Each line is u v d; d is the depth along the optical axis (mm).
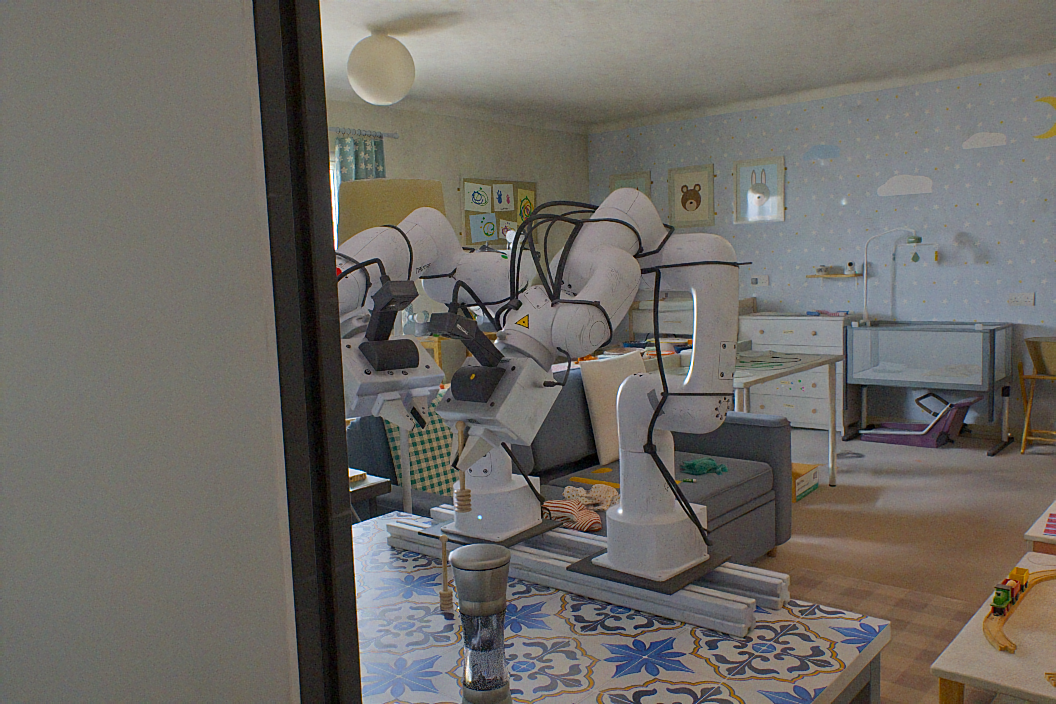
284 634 449
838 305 6664
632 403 1272
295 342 445
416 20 4306
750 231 7060
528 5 4125
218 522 478
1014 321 5912
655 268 1240
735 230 7143
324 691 479
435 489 3004
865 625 1187
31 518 640
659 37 4826
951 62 5816
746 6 4288
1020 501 4597
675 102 6901
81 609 602
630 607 1270
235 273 443
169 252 480
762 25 4660
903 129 6235
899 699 2633
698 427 1213
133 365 519
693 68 5665
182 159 462
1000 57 5726
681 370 4469
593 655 1127
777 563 3814
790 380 6538
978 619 2174
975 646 2029
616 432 3794
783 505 3806
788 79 6158
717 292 1190
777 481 3779
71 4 519
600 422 3775
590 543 1444
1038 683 1851
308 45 444
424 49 4891
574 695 1026
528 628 1217
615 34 4723
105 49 500
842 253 6604
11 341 628
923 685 2711
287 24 444
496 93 6246
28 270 597
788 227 6853
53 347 586
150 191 486
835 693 1048
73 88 529
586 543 1449
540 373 1058
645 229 1224
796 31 4818
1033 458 5493
